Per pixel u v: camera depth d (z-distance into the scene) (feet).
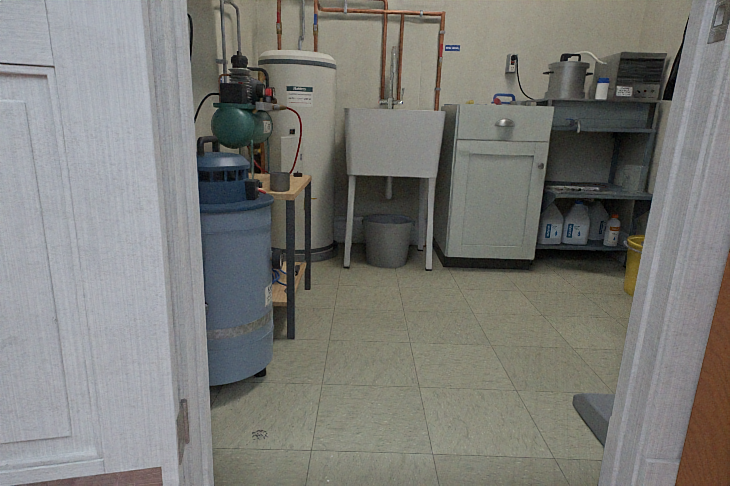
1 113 2.137
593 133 9.926
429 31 9.423
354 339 5.884
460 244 8.584
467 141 8.118
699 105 2.614
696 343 2.839
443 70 9.607
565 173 10.137
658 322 2.895
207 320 4.275
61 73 2.124
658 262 2.908
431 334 6.097
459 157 8.187
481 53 9.527
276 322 6.293
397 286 7.812
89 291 2.385
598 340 6.110
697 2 2.611
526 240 8.565
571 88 8.716
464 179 8.284
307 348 5.616
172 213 2.680
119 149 2.248
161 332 2.514
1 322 2.360
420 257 9.520
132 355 2.513
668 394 2.926
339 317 6.518
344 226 10.376
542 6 9.314
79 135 2.200
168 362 2.564
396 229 8.519
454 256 8.641
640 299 3.015
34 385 2.471
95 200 2.284
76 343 2.480
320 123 8.491
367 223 8.673
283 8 9.318
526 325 6.478
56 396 2.509
